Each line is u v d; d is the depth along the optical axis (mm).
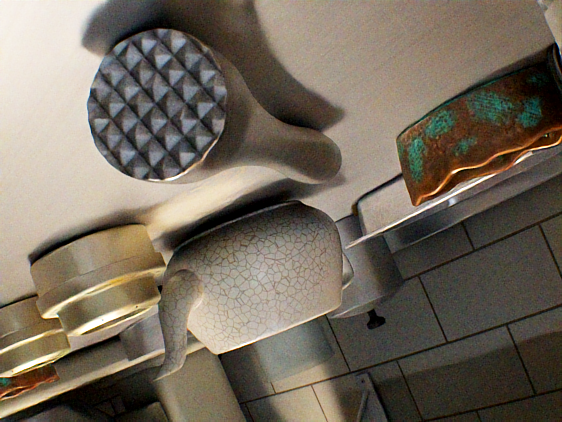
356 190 640
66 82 170
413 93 351
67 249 336
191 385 1121
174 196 348
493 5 258
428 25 251
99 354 959
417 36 259
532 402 859
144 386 1122
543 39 352
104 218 328
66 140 209
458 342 926
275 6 181
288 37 207
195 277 450
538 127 391
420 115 417
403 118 403
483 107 398
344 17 209
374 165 536
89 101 162
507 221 837
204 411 1117
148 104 158
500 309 869
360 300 827
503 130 392
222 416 1133
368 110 346
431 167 419
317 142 294
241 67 215
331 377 1117
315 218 474
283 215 464
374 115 363
